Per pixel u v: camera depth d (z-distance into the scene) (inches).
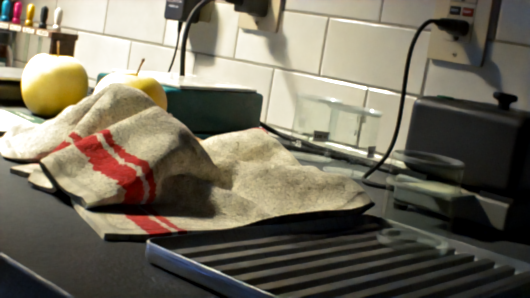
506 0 33.13
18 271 15.48
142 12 49.01
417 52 36.11
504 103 26.79
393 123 37.02
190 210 21.65
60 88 34.76
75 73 35.19
